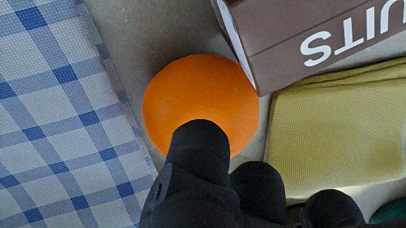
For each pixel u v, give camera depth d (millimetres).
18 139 214
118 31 193
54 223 257
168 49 209
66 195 253
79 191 253
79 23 177
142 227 69
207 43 214
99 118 218
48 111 205
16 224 252
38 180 241
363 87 269
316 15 147
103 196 257
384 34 165
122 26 192
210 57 194
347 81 261
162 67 216
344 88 264
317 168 299
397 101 292
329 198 92
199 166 72
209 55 196
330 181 312
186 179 68
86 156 237
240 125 196
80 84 199
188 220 55
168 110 185
